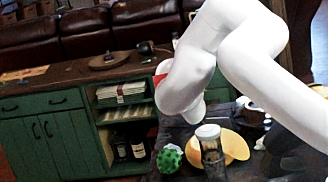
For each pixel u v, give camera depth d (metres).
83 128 2.632
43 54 3.064
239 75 0.679
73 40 2.972
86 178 2.807
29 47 3.022
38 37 2.983
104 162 2.739
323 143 0.642
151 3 2.831
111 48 3.010
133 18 2.855
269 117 1.151
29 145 2.730
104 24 2.900
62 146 2.703
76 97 2.552
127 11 2.860
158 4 2.820
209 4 0.779
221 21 0.775
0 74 3.212
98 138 2.672
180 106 0.886
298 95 0.640
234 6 0.755
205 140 0.938
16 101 2.610
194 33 0.821
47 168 2.787
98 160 2.715
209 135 0.934
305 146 1.082
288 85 0.645
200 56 0.818
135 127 3.026
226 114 1.334
